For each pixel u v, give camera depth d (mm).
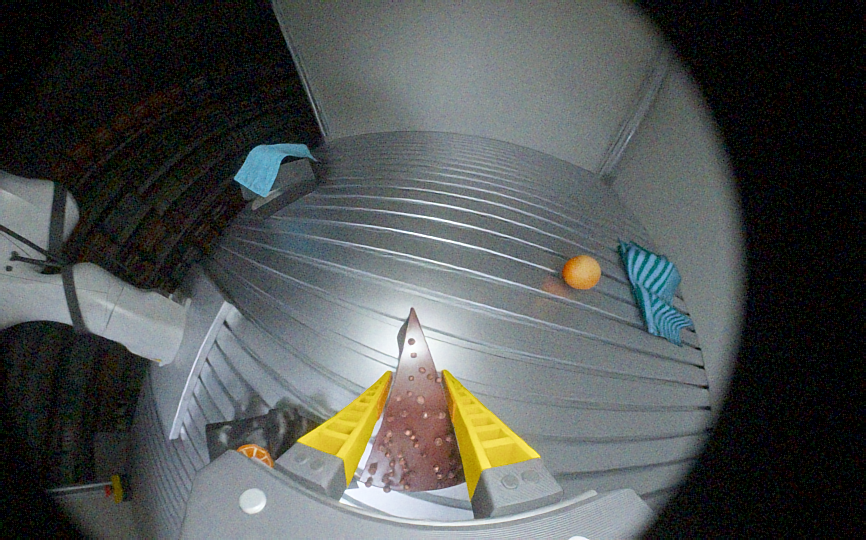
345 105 493
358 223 246
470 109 335
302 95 1925
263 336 179
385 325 157
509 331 118
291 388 149
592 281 77
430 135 447
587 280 81
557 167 237
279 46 1870
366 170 352
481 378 106
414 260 196
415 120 464
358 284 189
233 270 270
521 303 127
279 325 183
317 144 2706
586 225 134
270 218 347
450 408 62
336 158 454
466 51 173
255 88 1411
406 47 227
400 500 58
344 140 596
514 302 130
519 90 190
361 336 156
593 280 76
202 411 130
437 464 54
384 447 68
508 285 148
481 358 115
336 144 577
